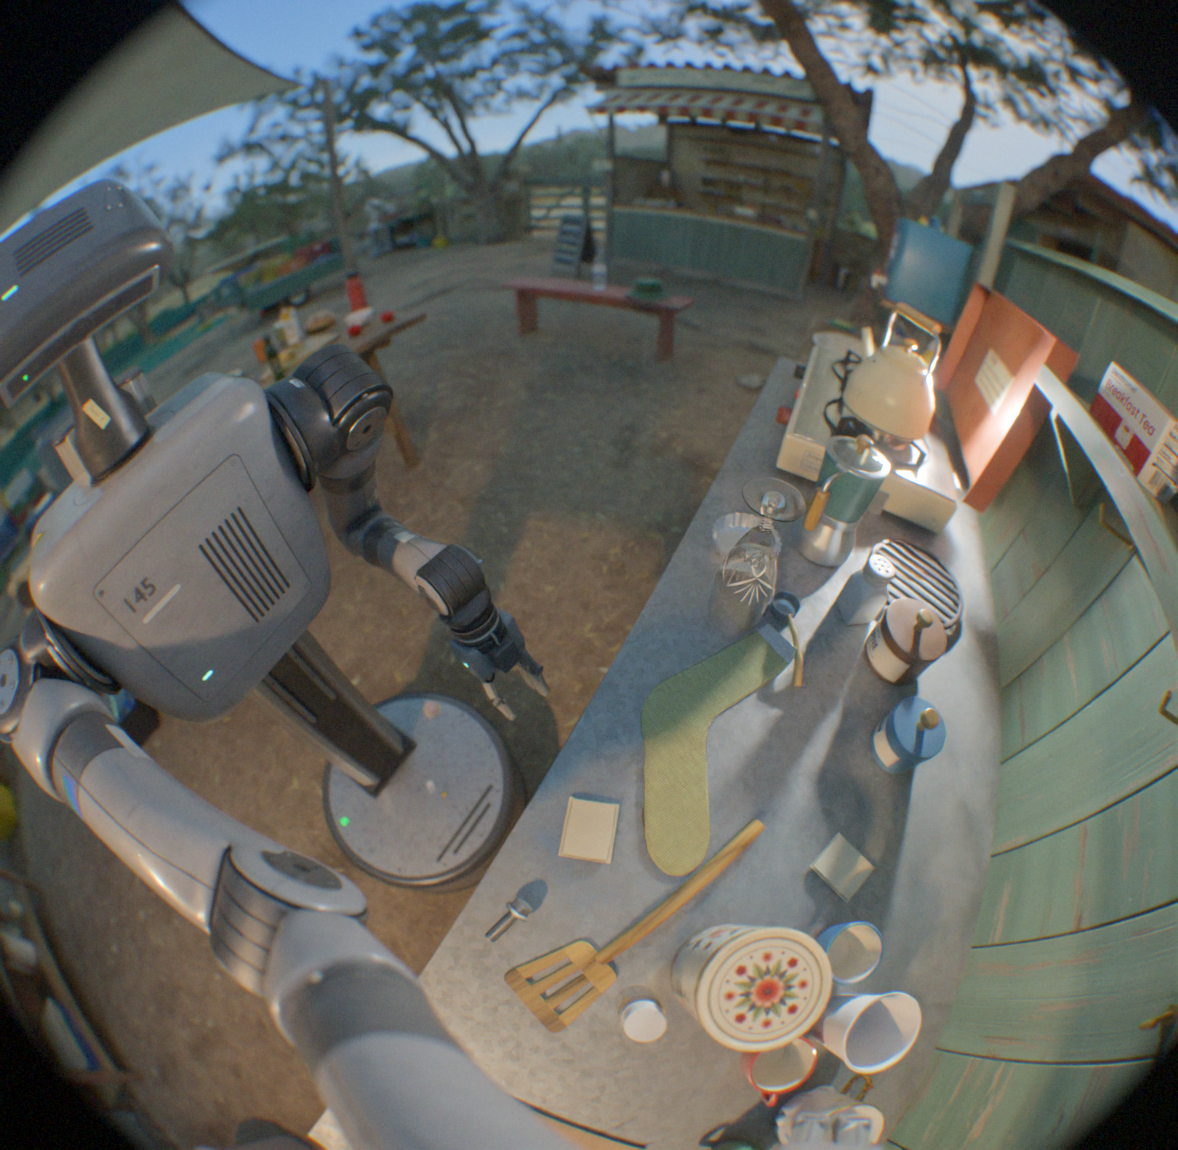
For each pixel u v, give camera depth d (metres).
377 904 0.984
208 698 0.328
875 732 0.453
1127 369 0.256
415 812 0.945
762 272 4.499
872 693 0.502
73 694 0.173
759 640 0.549
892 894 0.346
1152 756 0.166
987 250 0.686
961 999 0.237
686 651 0.544
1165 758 0.148
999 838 0.351
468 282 4.805
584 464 2.192
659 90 3.019
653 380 2.805
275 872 0.176
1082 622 0.340
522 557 1.804
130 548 0.217
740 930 0.268
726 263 4.617
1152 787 0.151
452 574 0.496
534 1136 0.060
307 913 0.158
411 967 0.876
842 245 5.136
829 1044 0.219
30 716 0.130
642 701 0.503
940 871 0.352
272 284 4.444
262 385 1.374
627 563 1.790
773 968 0.227
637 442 2.316
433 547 0.544
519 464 2.193
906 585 0.595
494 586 1.711
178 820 0.173
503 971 0.317
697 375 2.886
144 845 0.150
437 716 1.107
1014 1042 0.127
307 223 42.681
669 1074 0.247
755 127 4.153
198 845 0.172
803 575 0.622
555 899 0.367
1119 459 0.196
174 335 6.773
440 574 0.491
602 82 3.203
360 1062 0.077
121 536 0.207
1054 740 0.329
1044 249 0.389
